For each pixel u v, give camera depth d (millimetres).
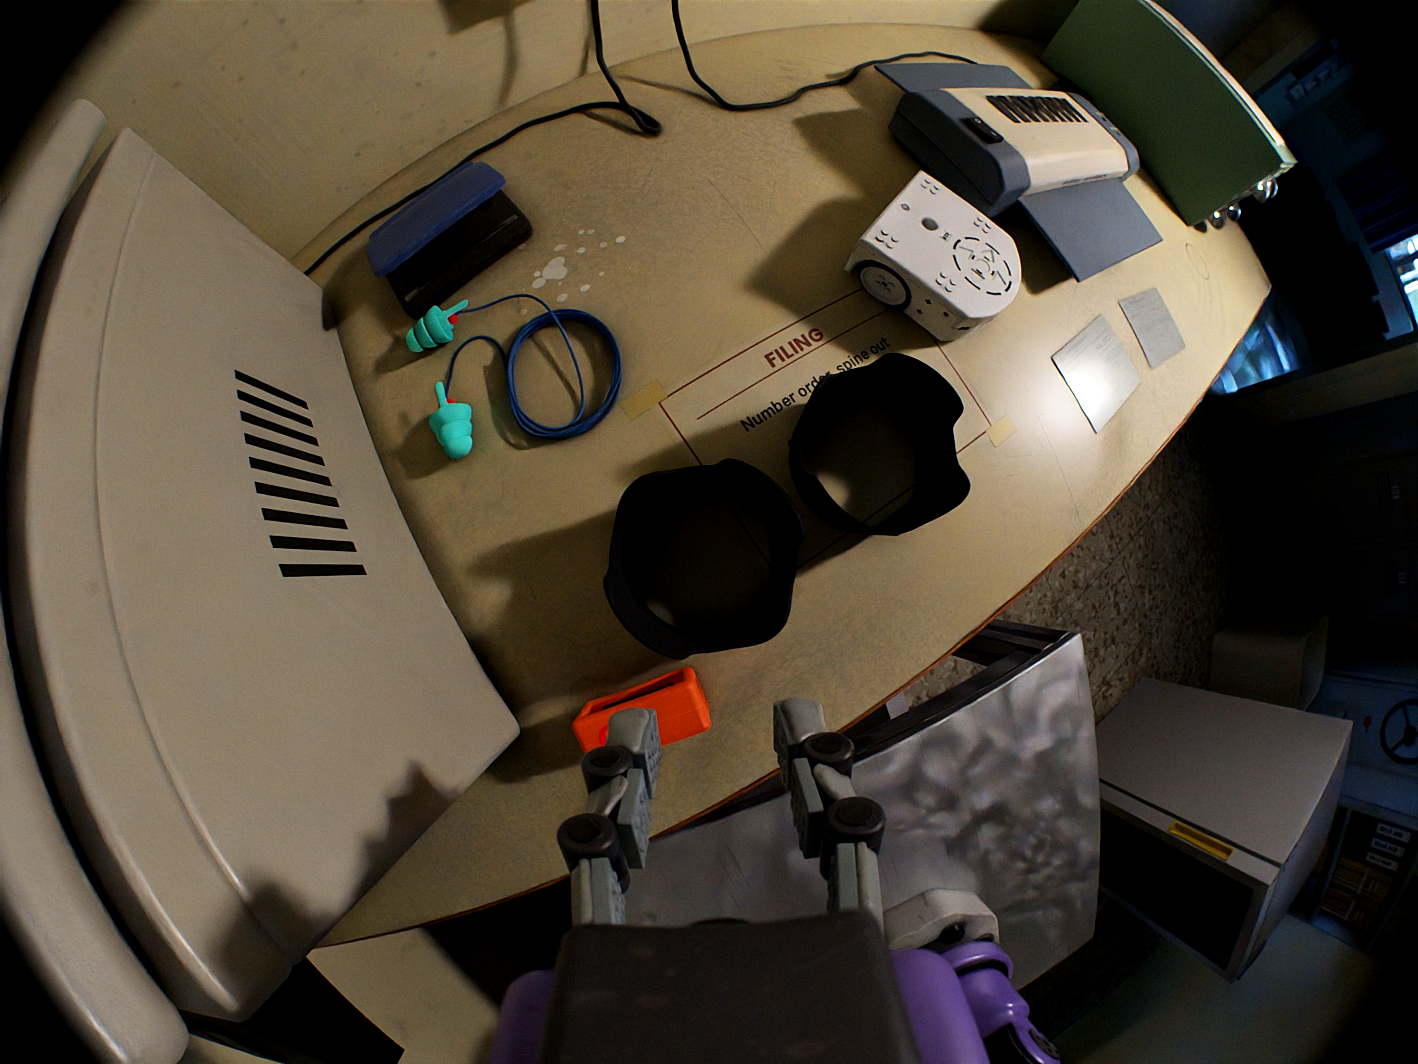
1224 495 1170
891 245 285
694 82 340
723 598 325
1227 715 704
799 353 333
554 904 1021
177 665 80
